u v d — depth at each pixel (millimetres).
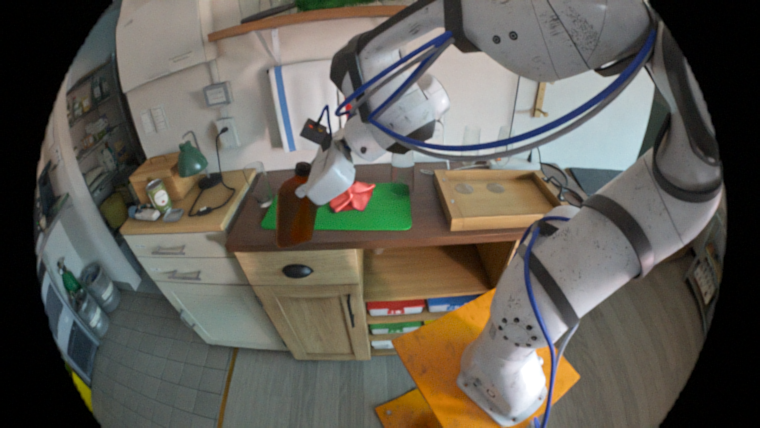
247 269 843
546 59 190
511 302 281
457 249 1168
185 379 1198
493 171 954
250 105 923
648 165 186
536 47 186
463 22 220
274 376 1281
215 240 842
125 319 1442
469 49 246
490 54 230
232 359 1337
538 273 274
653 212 178
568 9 144
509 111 969
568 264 256
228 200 900
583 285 245
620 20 120
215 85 824
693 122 91
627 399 934
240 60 812
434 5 231
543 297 260
